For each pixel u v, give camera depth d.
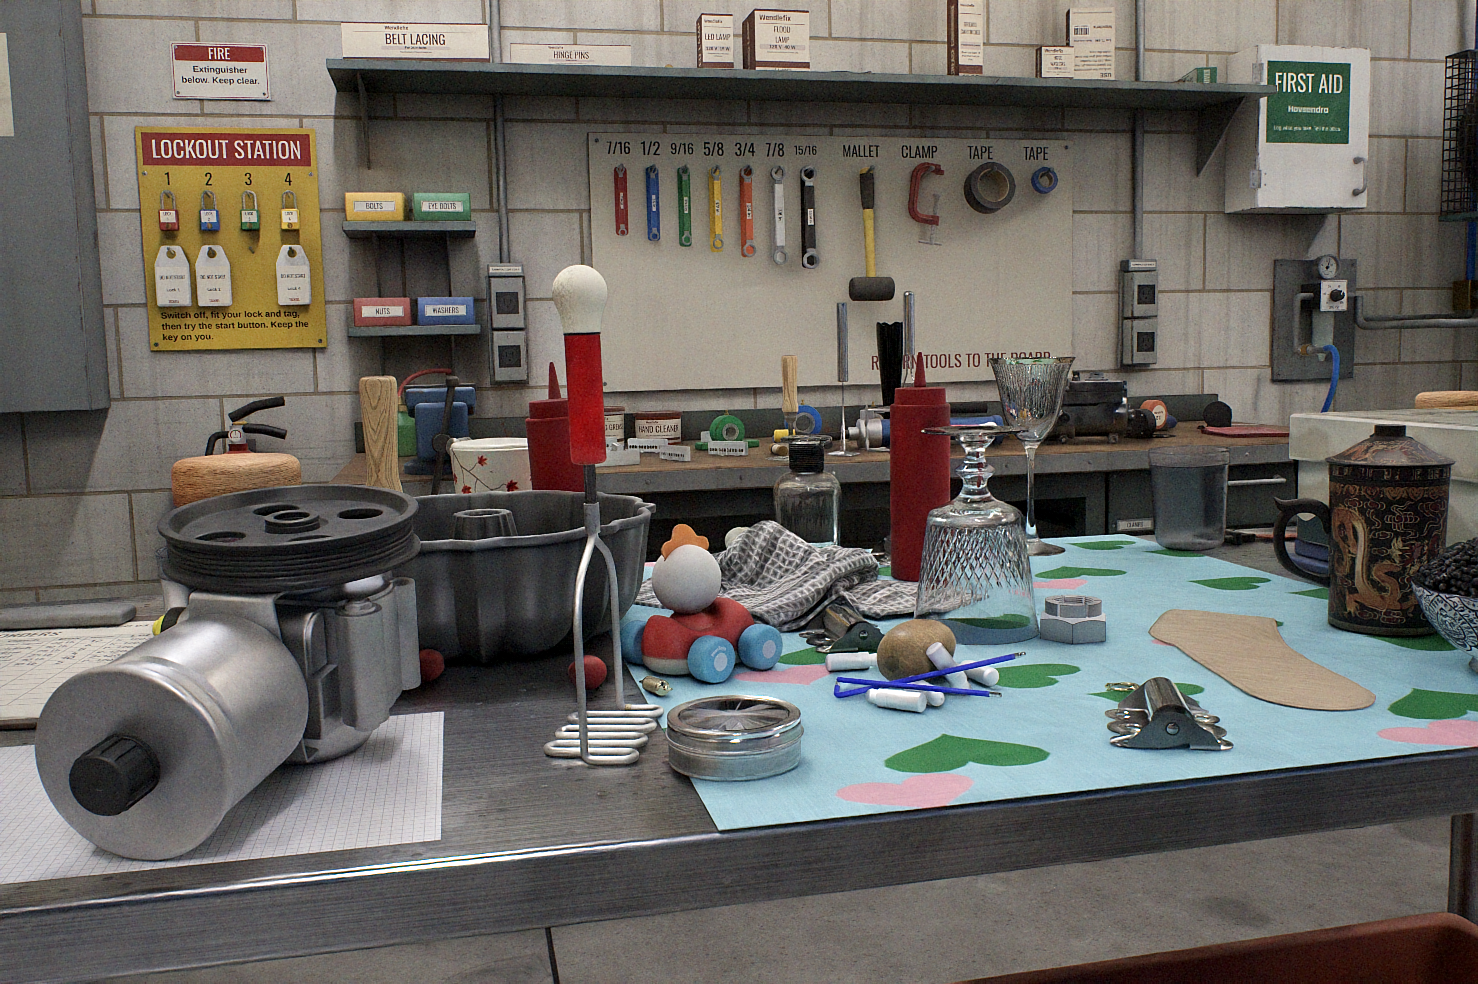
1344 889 2.491
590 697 0.798
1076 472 2.499
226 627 0.592
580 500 1.062
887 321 3.094
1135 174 3.194
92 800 0.522
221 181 2.727
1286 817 0.640
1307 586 1.089
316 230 2.781
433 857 0.550
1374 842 2.718
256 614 0.613
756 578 1.081
